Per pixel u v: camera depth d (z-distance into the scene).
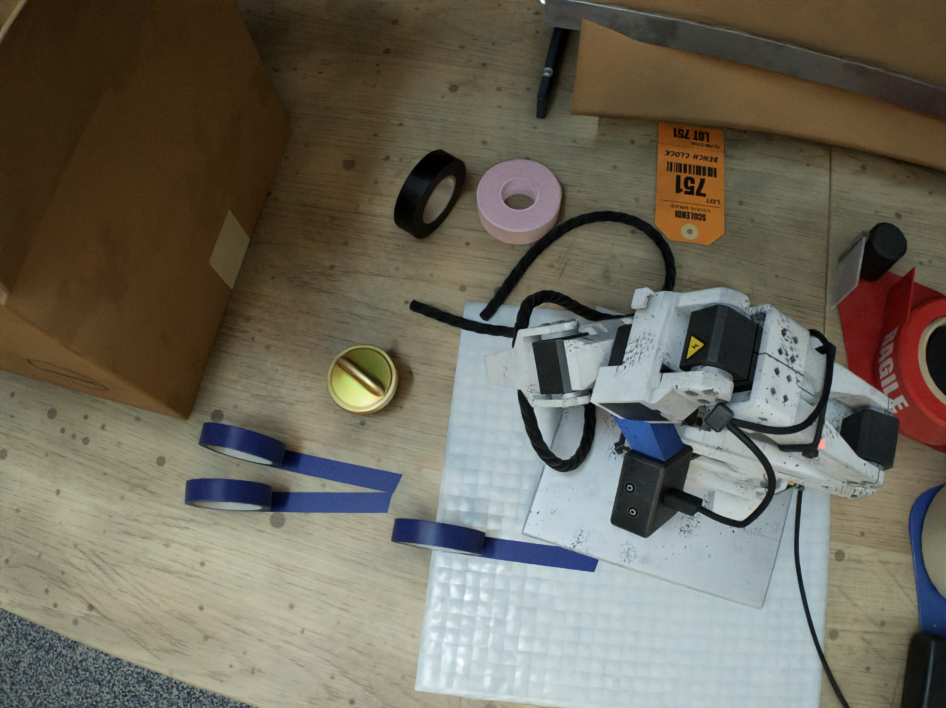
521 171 0.601
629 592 0.520
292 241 0.616
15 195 0.298
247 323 0.593
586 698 0.497
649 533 0.371
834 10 0.449
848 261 0.597
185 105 0.464
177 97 0.451
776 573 0.520
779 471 0.410
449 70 0.668
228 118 0.528
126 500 0.550
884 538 0.524
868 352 0.568
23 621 1.368
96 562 0.534
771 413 0.327
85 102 0.346
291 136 0.650
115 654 0.511
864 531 0.526
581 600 0.519
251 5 0.706
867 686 0.489
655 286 0.594
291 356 0.583
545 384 0.390
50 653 1.347
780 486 0.453
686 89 0.539
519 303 0.592
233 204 0.571
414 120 0.650
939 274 0.591
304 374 0.578
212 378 0.579
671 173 0.625
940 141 0.527
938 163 0.547
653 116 0.559
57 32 0.276
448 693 0.501
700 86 0.536
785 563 0.522
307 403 0.571
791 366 0.336
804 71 0.490
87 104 0.351
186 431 0.566
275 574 0.530
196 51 0.458
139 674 1.336
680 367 0.339
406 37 0.682
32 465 0.560
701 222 0.609
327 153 0.642
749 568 0.512
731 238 0.606
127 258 0.439
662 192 0.619
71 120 0.336
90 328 0.414
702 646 0.505
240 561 0.534
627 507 0.375
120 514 0.546
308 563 0.532
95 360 0.426
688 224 0.609
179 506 0.547
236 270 0.602
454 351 0.581
